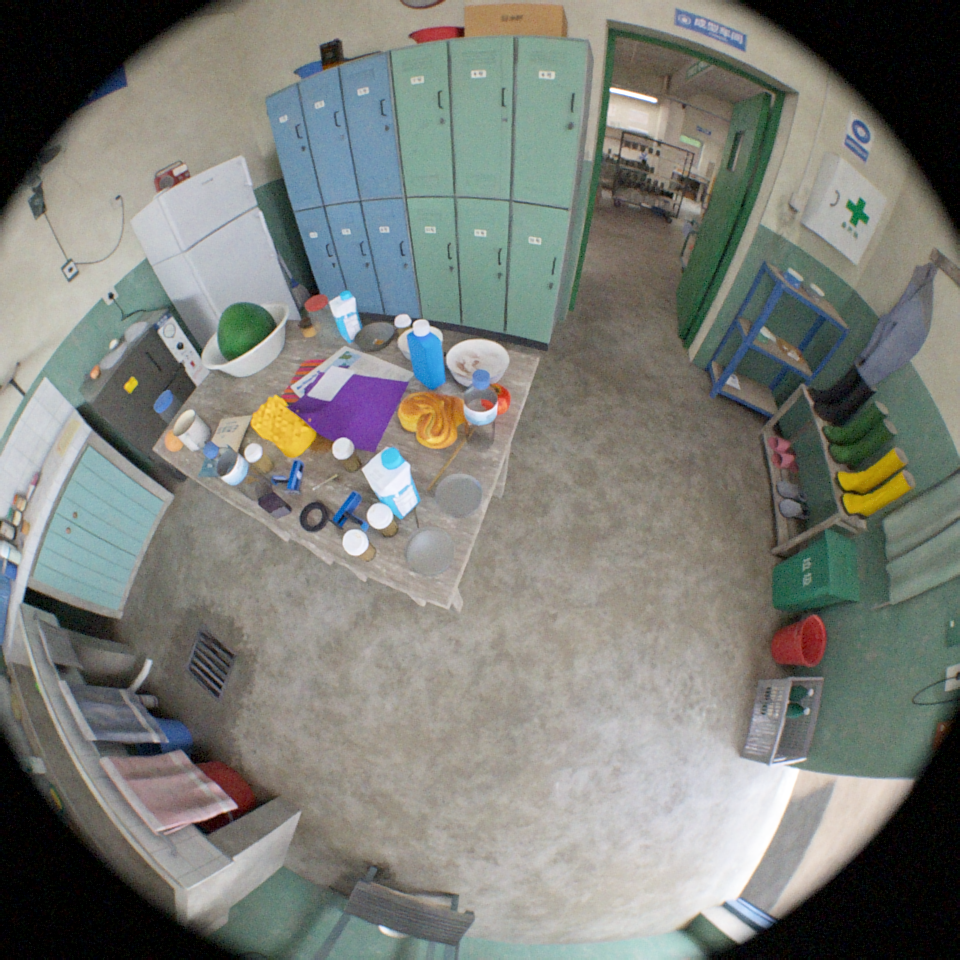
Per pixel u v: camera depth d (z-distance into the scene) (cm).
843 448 88.5
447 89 70.2
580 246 170.8
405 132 92.2
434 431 66.5
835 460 90.6
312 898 37.8
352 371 81.5
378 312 203.0
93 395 76.3
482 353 80.3
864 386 76.3
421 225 138.7
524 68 55.8
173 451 69.1
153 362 103.6
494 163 100.4
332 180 119.5
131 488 111.7
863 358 74.7
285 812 65.3
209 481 66.1
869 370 71.4
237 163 86.7
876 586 58.6
